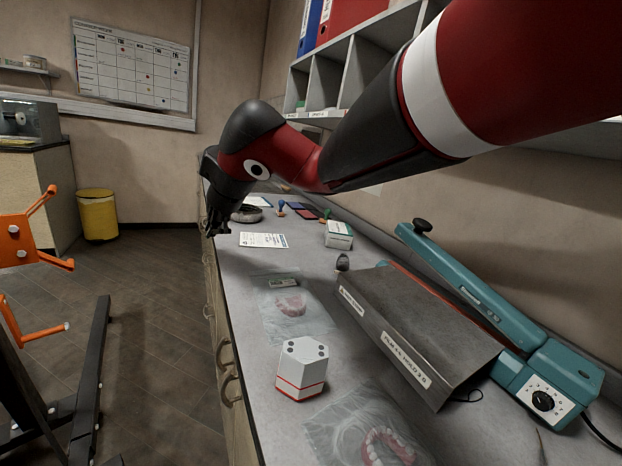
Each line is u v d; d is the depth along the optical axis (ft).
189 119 6.987
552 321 1.447
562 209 1.402
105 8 5.130
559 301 1.417
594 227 1.270
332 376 1.054
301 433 0.808
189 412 3.048
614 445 0.869
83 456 2.030
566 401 0.894
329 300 1.597
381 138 0.514
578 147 1.136
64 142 5.600
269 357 1.086
